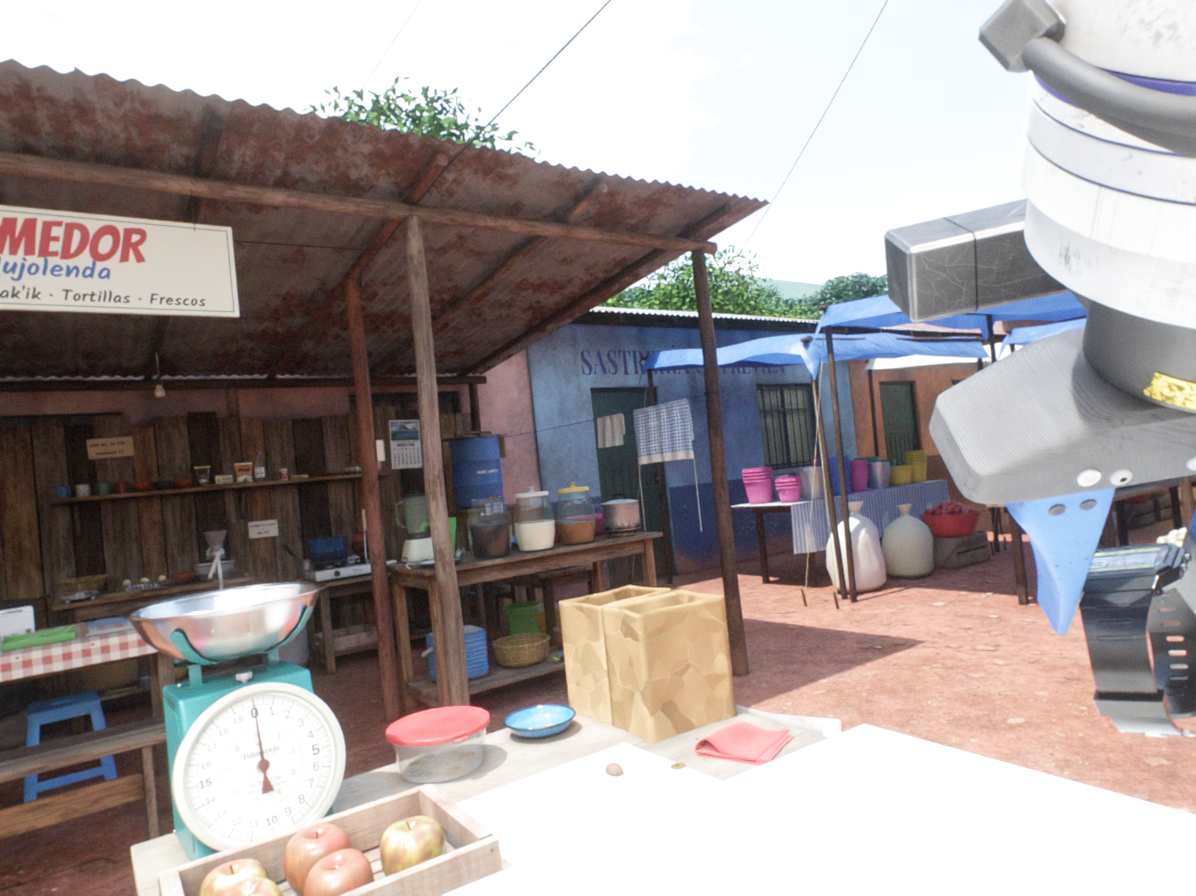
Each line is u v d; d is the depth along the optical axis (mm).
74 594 4394
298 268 3914
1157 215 146
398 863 838
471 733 1211
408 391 6534
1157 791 2392
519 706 3976
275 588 1208
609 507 4361
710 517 8408
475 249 4025
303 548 5945
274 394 5901
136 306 2626
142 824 2931
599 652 1403
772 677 4038
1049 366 212
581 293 5071
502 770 1223
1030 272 240
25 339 4312
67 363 4870
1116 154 146
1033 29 146
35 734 3049
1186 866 662
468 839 873
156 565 5148
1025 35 147
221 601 1186
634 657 1311
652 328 8125
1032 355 218
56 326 4189
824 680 3871
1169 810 758
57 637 2911
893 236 256
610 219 3911
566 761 1234
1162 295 156
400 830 863
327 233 3593
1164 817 746
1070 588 252
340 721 4016
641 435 4715
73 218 2539
